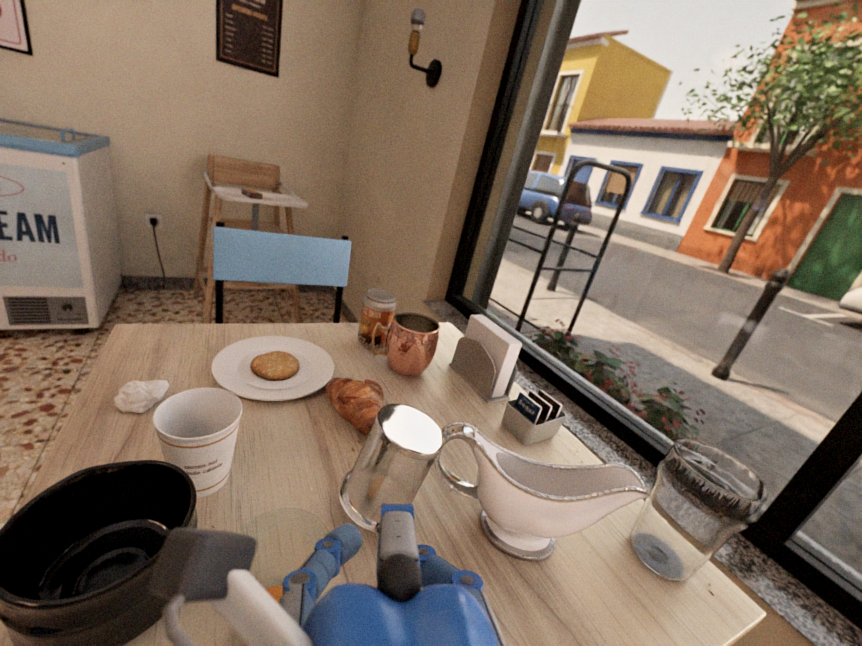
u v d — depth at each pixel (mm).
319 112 2387
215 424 428
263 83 2196
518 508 383
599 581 397
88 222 1642
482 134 1415
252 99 2206
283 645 120
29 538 280
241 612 120
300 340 699
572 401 1095
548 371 1172
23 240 1526
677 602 393
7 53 1729
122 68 1914
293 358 635
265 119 2278
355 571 357
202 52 2021
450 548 398
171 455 359
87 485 312
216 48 2028
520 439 578
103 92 1922
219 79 2101
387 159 1973
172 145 2138
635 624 364
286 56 2188
